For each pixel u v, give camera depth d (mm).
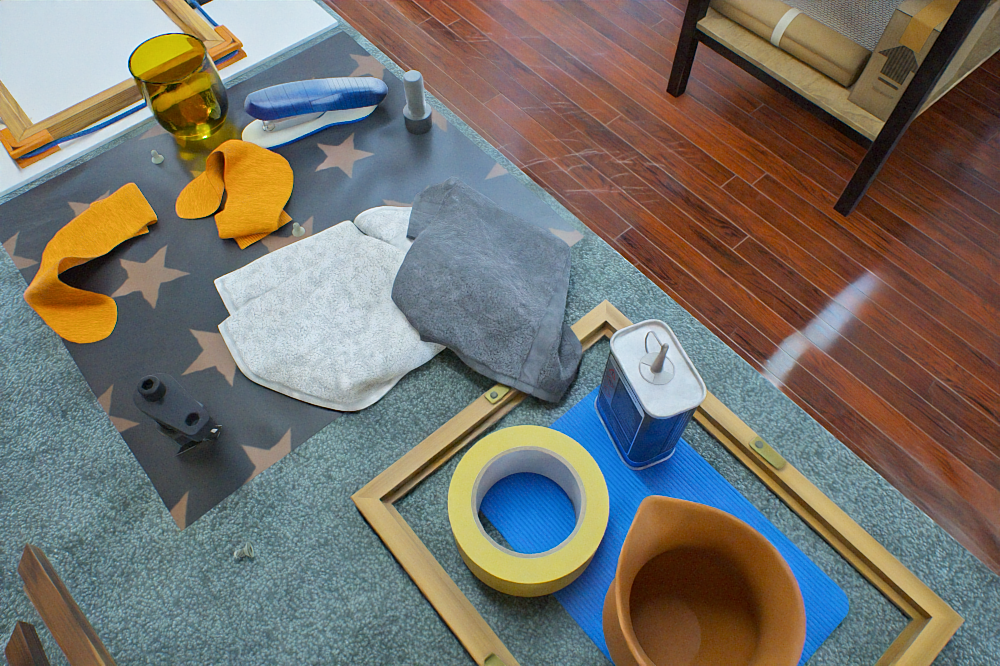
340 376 589
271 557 540
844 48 1632
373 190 723
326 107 745
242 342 618
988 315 1656
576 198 1839
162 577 533
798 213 1811
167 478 570
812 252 1749
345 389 587
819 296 1684
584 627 512
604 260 679
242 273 655
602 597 522
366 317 619
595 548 490
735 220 1801
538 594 517
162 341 634
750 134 1953
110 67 812
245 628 515
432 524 553
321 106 742
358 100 756
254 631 514
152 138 761
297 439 588
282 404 603
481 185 726
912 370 1584
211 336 637
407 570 519
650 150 1924
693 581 505
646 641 504
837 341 1622
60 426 595
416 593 527
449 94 2037
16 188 726
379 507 542
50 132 741
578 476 516
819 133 1953
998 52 2119
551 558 487
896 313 1659
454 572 534
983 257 1739
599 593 523
